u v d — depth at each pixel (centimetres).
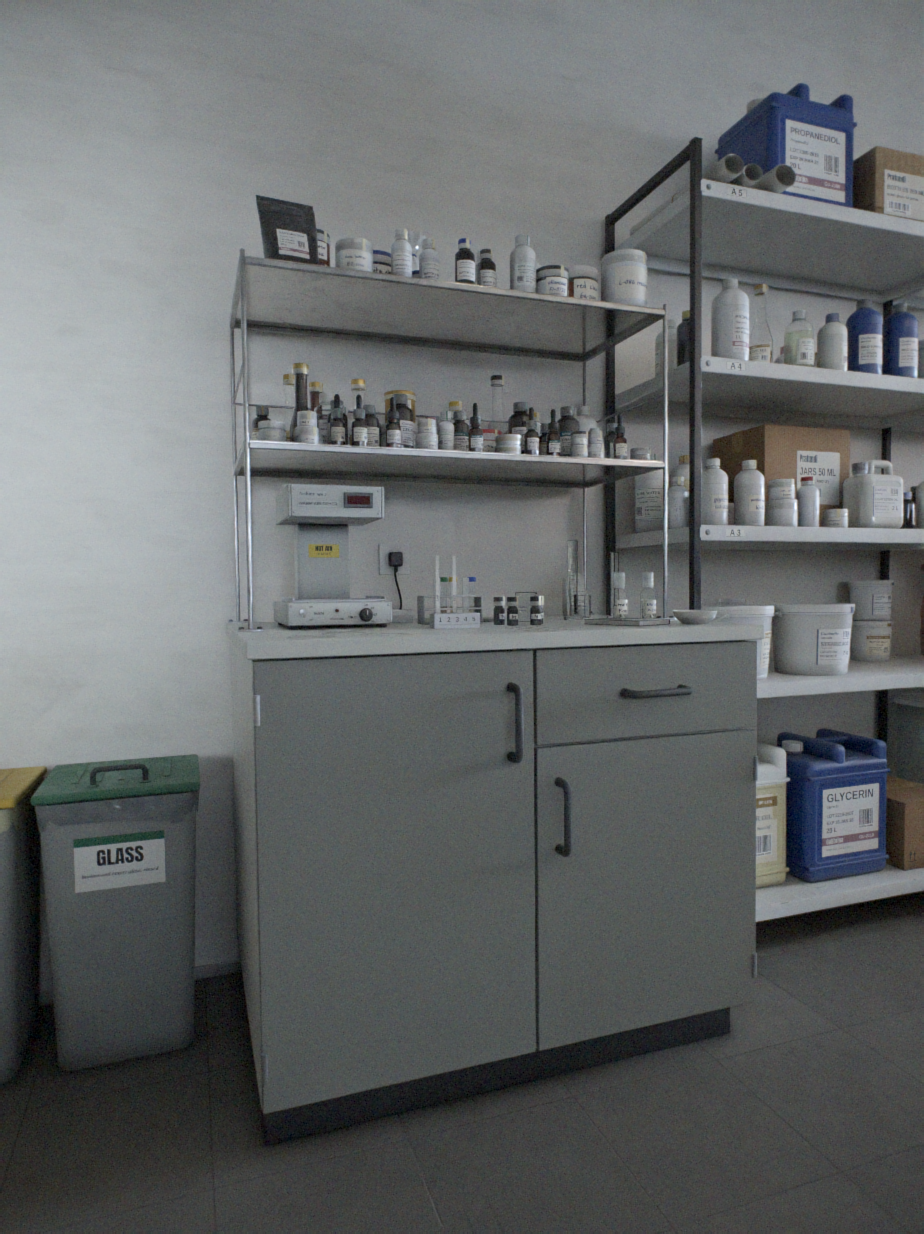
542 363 224.6
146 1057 165.0
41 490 182.9
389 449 164.6
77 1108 149.0
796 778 219.2
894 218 208.7
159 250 189.5
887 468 222.0
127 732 191.1
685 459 225.4
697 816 158.2
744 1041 168.5
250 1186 129.1
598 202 228.7
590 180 227.5
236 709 176.2
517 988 146.1
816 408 247.7
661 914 156.2
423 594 215.1
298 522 176.4
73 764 181.4
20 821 157.4
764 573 253.6
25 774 172.1
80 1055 160.5
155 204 188.9
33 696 183.9
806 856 216.6
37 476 182.5
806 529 202.6
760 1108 147.0
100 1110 148.3
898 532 213.2
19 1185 129.8
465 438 181.1
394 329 197.9
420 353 212.3
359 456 173.9
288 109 198.4
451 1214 122.9
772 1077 156.2
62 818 155.8
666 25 234.1
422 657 137.5
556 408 226.6
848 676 212.5
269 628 166.6
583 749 148.9
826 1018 177.1
